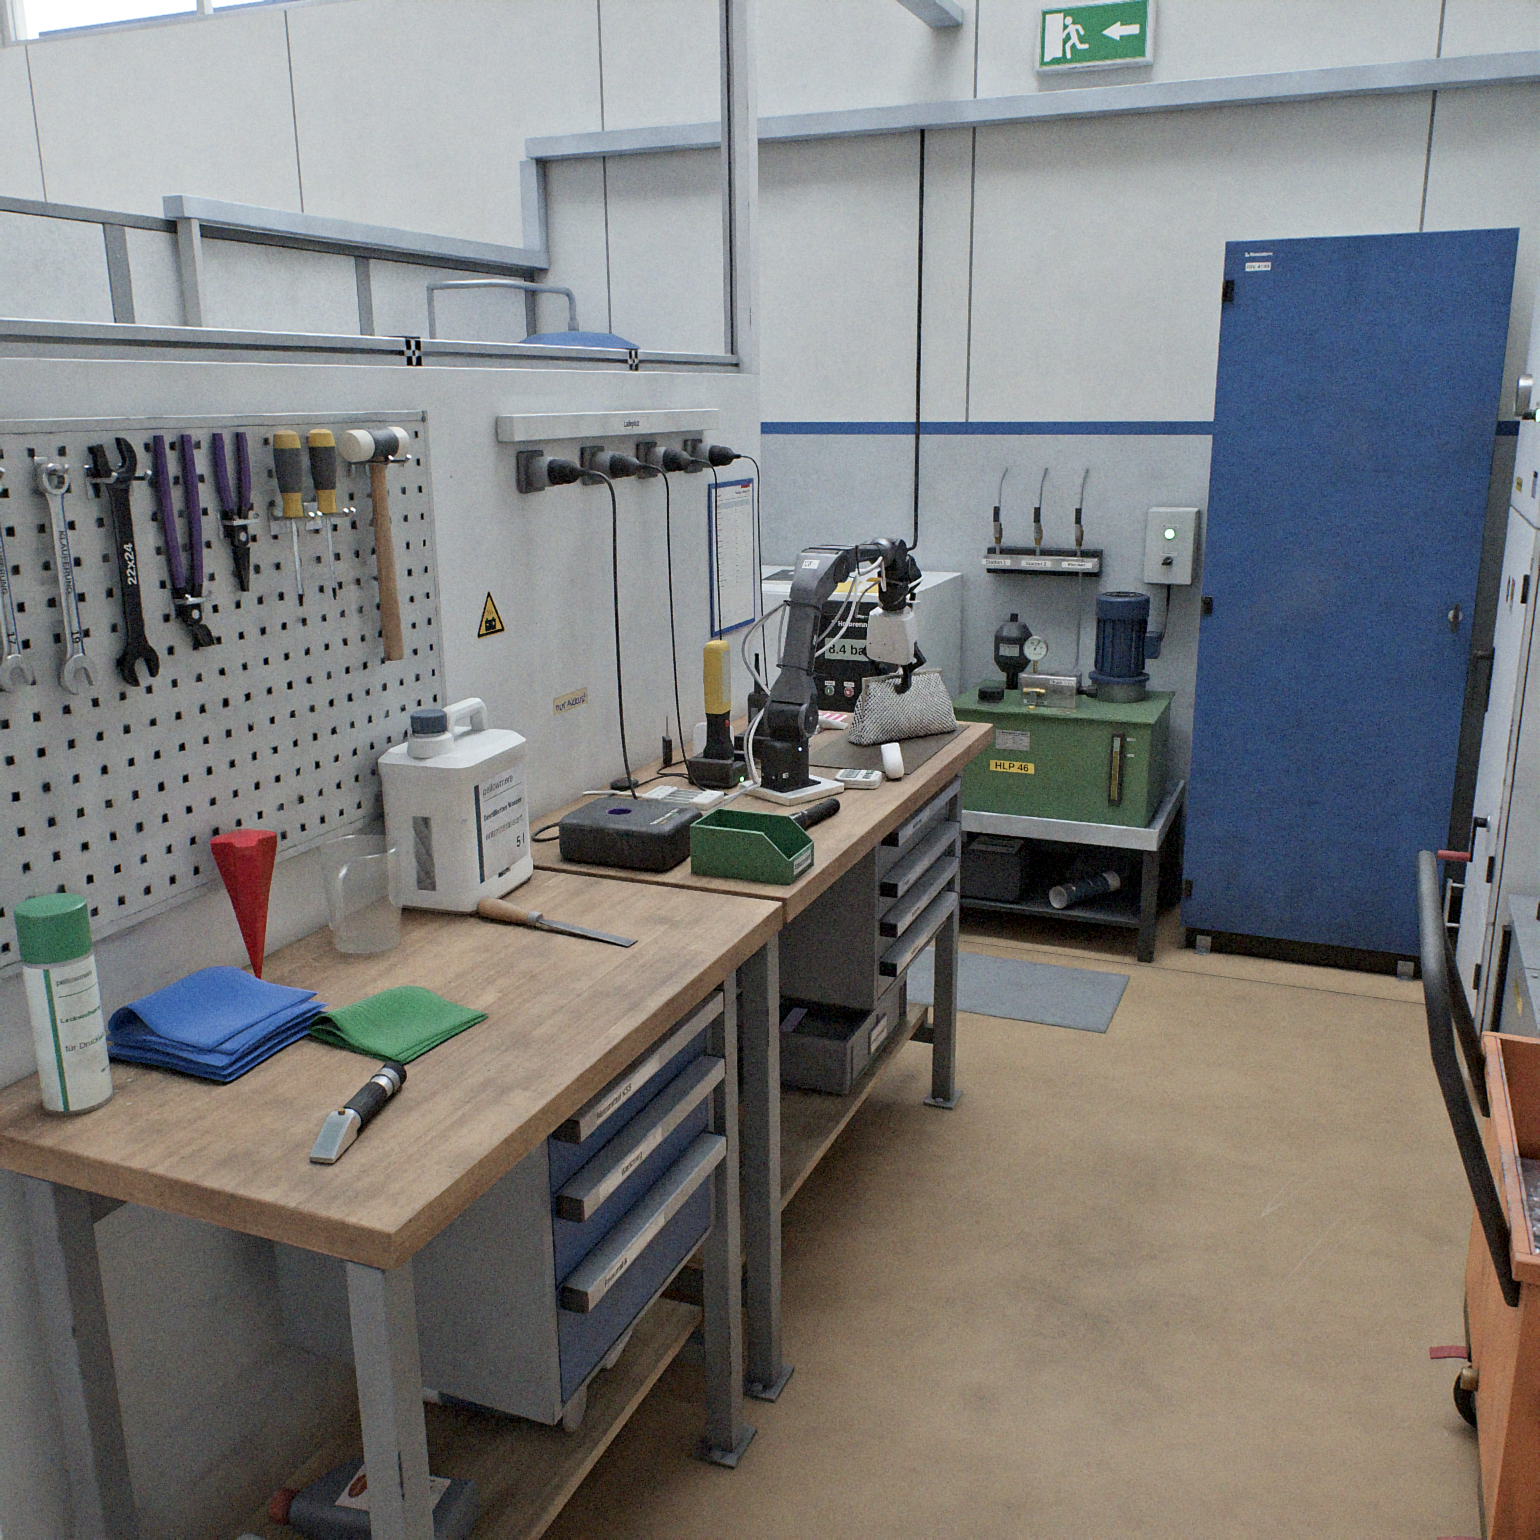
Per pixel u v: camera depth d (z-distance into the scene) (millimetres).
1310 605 3823
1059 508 4451
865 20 4325
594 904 2043
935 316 4456
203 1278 1819
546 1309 1661
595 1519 2090
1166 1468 2179
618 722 2707
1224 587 3896
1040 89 4184
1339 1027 3679
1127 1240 2765
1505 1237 1702
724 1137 2023
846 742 2964
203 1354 1831
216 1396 1861
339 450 1870
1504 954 3029
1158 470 4312
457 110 4907
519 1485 1857
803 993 2794
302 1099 1482
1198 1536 2049
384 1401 1369
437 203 5020
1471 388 3559
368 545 1960
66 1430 1574
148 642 1604
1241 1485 2144
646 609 2771
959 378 4473
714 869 2156
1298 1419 2280
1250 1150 3088
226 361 1753
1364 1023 3701
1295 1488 2137
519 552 2341
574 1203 1643
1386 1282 2628
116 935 1640
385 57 4962
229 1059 1524
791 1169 2608
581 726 2579
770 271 4622
